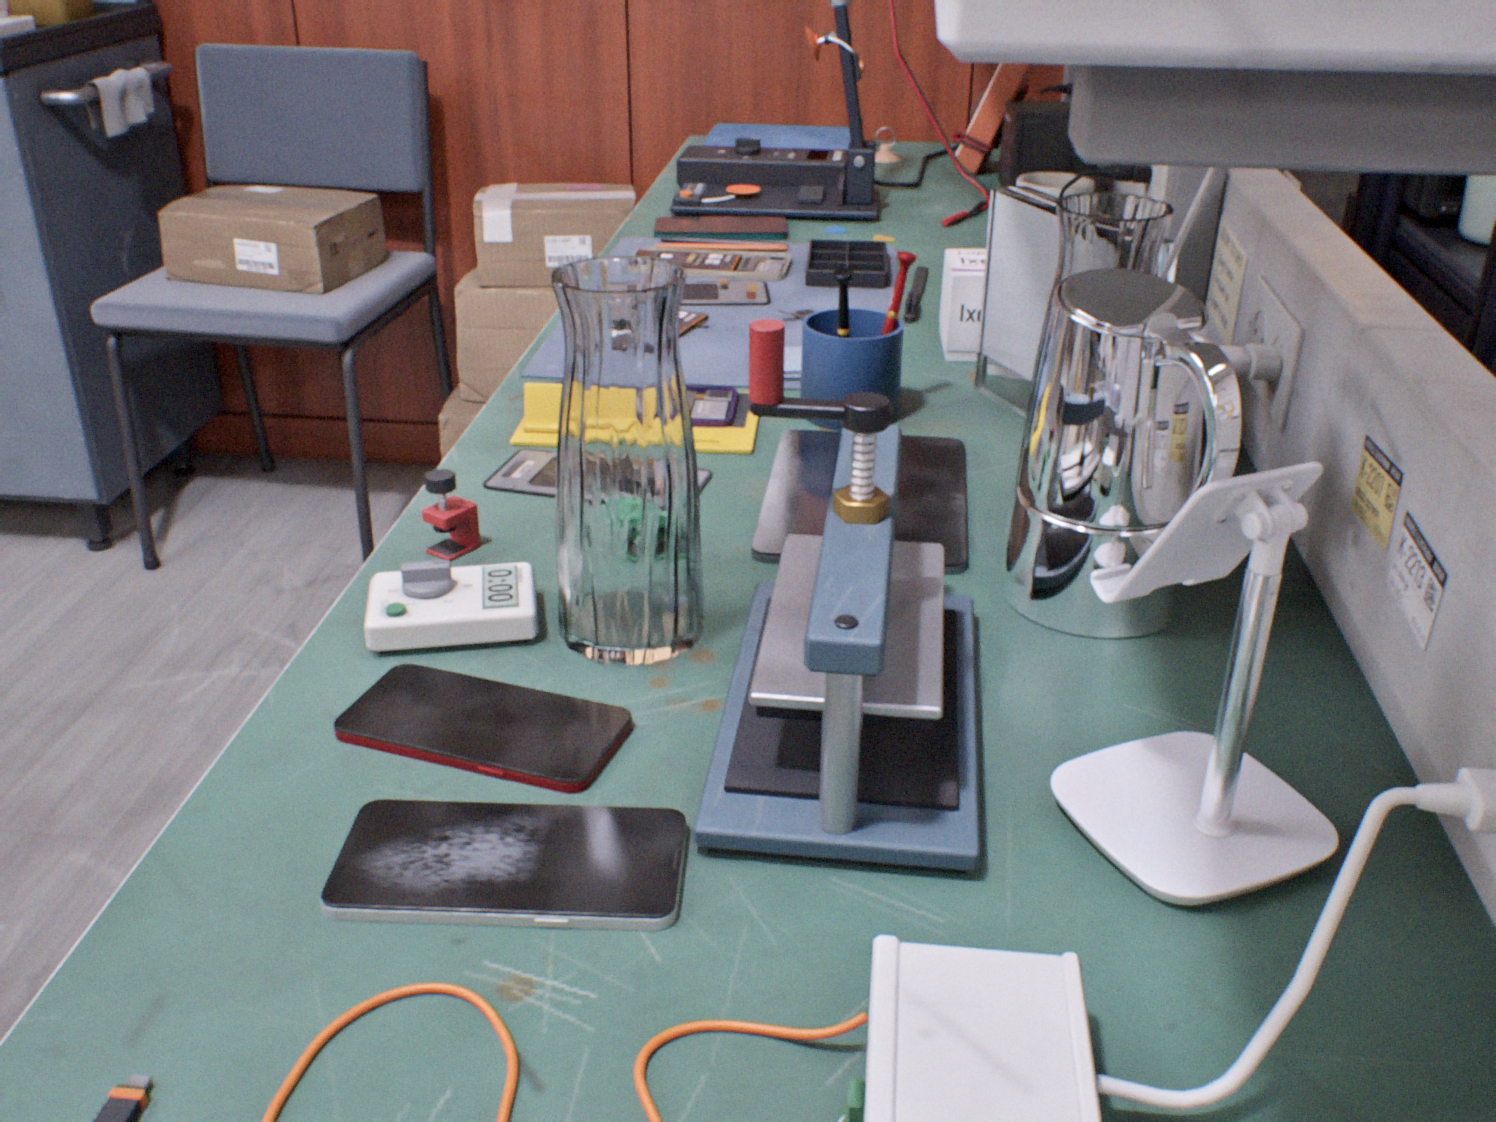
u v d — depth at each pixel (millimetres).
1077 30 236
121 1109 482
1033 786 659
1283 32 233
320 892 590
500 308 2344
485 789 653
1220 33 234
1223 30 234
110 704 2079
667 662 754
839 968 553
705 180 1725
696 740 690
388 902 573
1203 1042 520
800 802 621
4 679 2137
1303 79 271
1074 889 595
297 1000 535
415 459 2862
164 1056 510
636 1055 513
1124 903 587
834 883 597
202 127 2499
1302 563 862
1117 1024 528
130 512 2658
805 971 551
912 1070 463
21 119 2123
